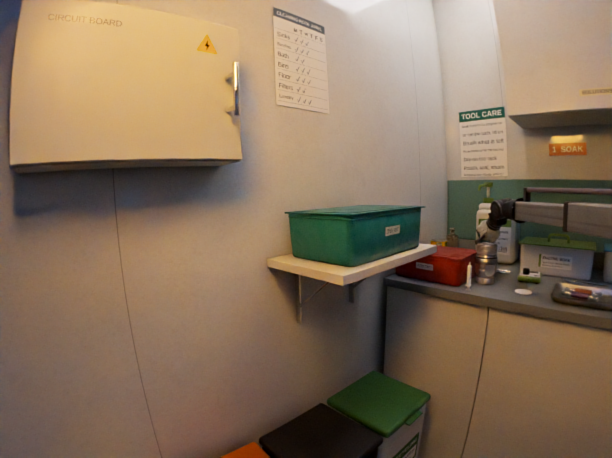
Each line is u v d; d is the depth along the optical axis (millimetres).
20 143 393
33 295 500
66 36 413
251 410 853
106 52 461
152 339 663
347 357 1115
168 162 579
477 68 1331
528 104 948
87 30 433
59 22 400
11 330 471
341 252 714
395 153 1218
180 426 711
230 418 808
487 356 901
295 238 828
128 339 627
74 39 422
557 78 847
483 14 1241
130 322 630
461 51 1374
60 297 534
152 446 662
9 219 465
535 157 1197
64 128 436
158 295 669
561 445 692
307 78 896
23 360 484
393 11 1183
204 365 751
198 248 725
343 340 1091
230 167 763
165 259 675
